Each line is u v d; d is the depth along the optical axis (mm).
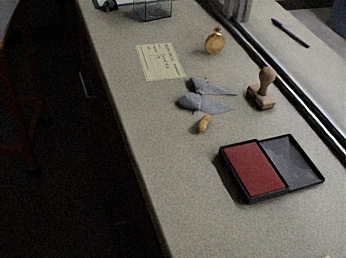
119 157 777
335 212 530
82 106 1945
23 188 1693
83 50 1108
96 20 918
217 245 488
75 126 2000
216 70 778
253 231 505
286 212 529
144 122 655
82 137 1943
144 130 641
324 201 544
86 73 1120
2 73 1300
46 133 1955
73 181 1735
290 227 510
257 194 534
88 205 1642
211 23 927
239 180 550
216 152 610
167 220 514
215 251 482
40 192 1681
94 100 1035
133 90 719
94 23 906
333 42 2779
